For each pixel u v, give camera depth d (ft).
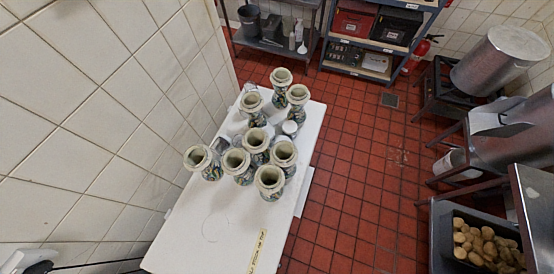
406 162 6.250
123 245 2.881
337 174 6.090
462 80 5.560
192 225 2.872
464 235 4.148
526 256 2.600
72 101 1.804
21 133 1.554
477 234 4.304
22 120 1.538
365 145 6.545
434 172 6.035
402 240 5.217
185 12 2.713
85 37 1.758
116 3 1.907
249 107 2.947
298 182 3.158
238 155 2.768
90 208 2.255
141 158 2.729
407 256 5.046
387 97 7.545
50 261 1.889
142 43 2.266
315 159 6.326
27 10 1.402
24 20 1.406
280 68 3.295
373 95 7.547
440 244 4.364
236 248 2.728
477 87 5.376
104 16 1.846
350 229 5.354
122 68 2.138
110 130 2.210
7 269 1.659
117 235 2.727
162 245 2.754
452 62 6.446
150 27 2.301
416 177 6.018
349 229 5.354
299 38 7.625
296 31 7.388
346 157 6.349
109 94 2.094
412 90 7.646
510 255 3.945
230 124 3.689
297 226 5.399
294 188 3.113
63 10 1.576
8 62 1.390
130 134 2.461
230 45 9.000
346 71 7.674
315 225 5.408
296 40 7.716
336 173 6.102
